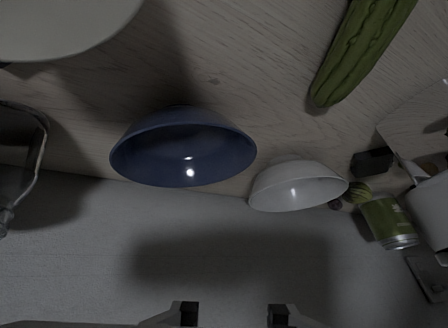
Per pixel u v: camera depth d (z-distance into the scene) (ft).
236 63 0.784
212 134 0.976
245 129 1.065
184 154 1.030
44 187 1.116
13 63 0.700
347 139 1.215
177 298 1.121
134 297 1.041
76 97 0.825
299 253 1.645
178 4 0.620
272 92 0.904
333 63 0.718
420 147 0.964
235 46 0.734
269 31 0.706
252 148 0.845
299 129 1.106
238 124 1.033
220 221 1.484
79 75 0.757
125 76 0.779
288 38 0.731
